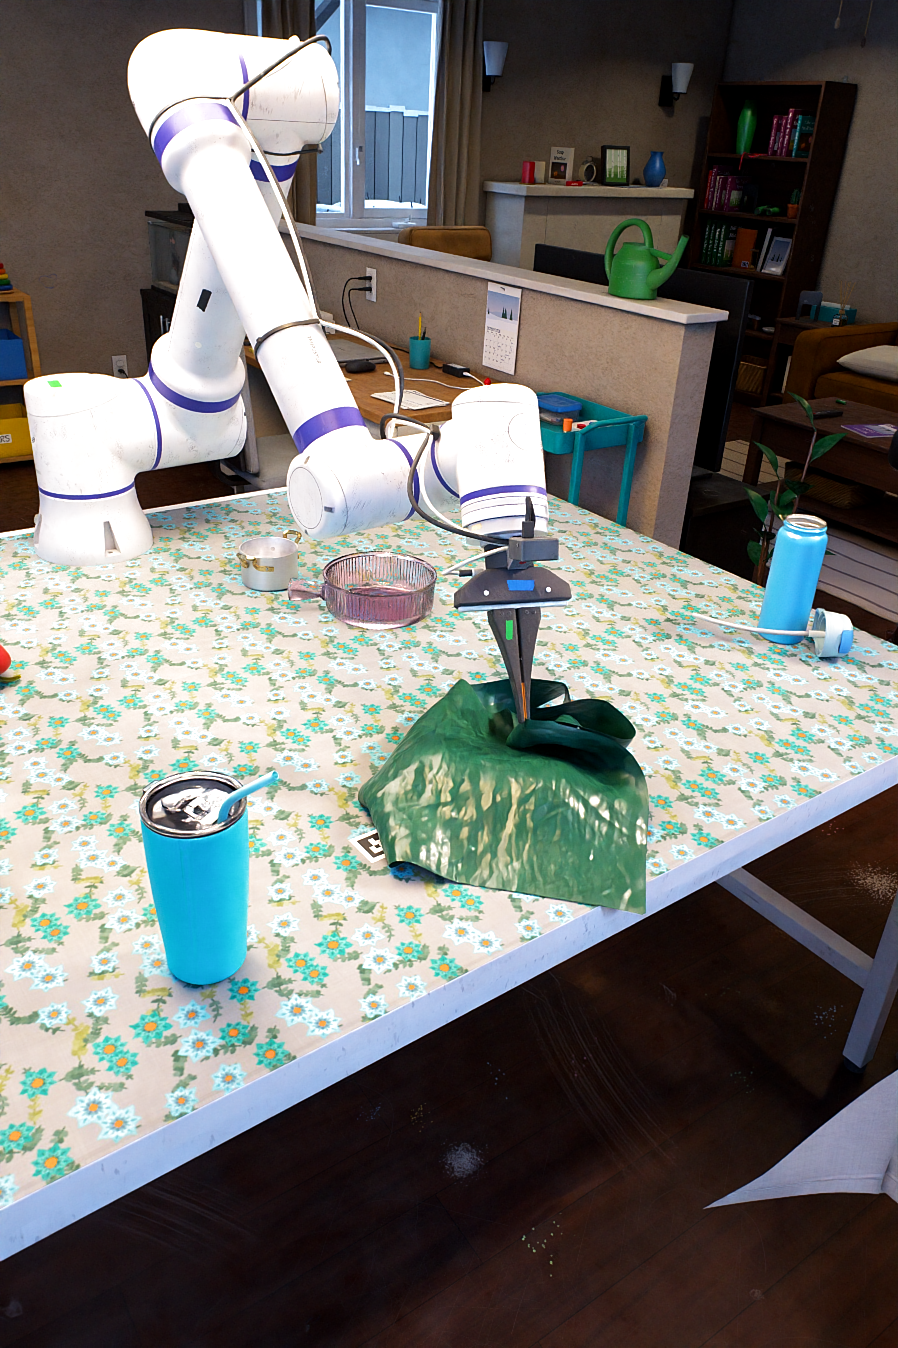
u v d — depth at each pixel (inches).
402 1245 57.99
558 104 225.51
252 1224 58.67
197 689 52.83
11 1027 32.80
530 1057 70.27
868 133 221.28
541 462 44.55
